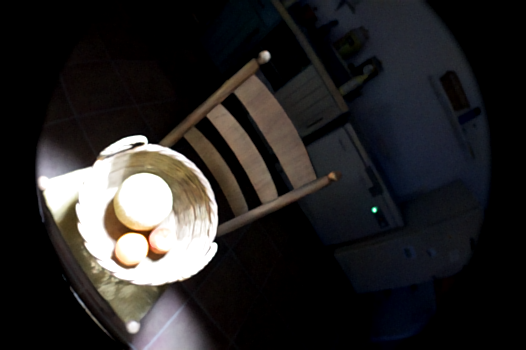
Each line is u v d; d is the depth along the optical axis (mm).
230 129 591
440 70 1587
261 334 1143
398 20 1596
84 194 335
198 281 1023
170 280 391
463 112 1606
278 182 2024
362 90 1950
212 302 1024
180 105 1463
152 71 1385
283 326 1293
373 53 1791
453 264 1501
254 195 1663
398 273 1772
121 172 494
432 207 1718
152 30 1553
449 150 1771
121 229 494
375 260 1833
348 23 1786
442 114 1702
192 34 1966
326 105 1616
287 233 1780
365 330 2087
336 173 501
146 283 353
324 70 1520
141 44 1401
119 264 456
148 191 461
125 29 1331
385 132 1990
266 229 1597
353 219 1830
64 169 763
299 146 540
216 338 943
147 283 354
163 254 550
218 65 1902
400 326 2004
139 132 1128
